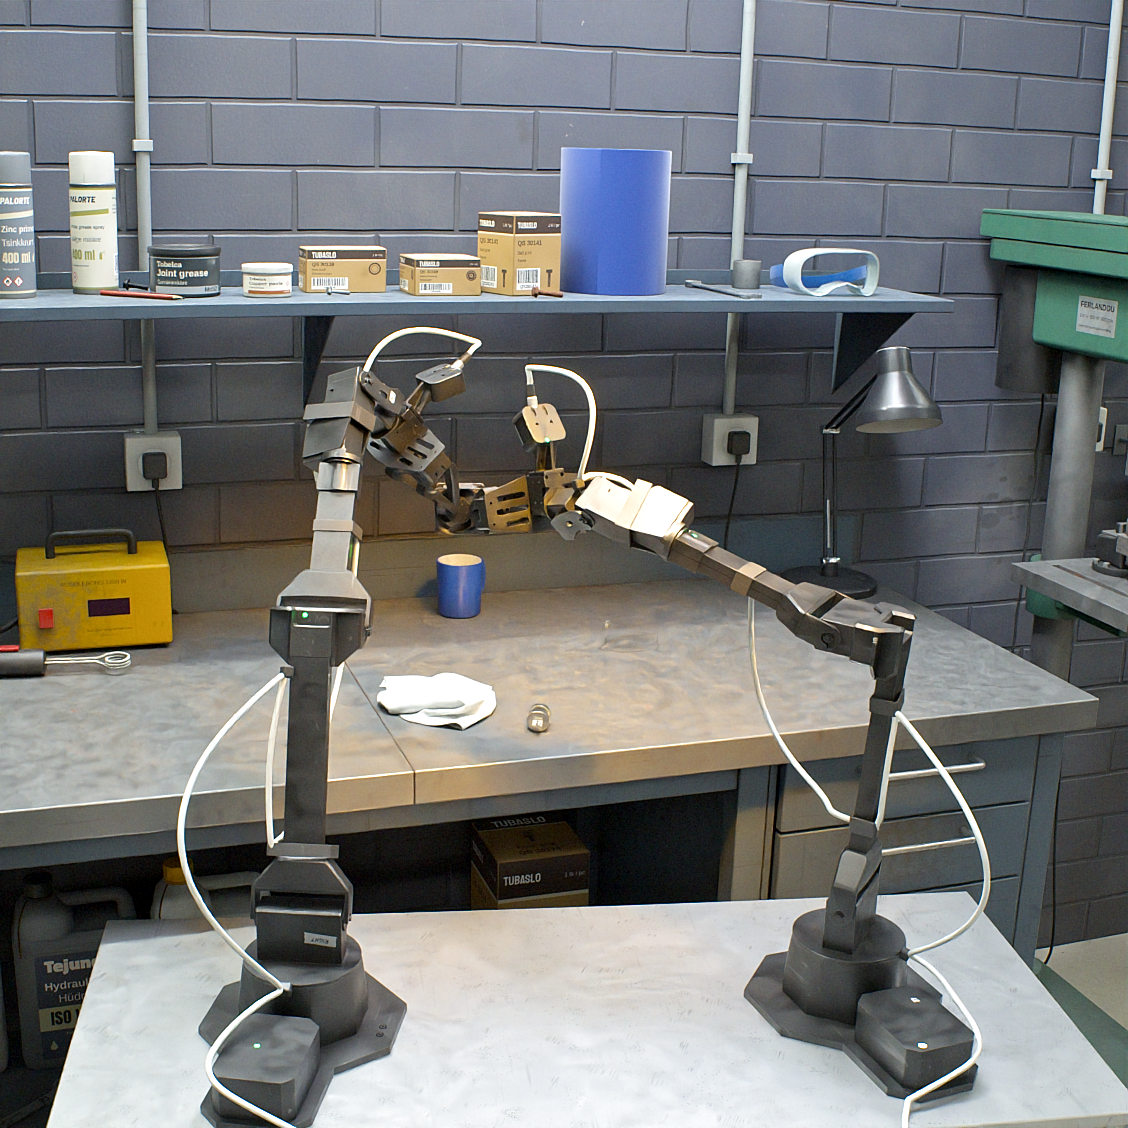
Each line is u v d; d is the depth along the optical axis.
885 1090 1.516
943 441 2.855
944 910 1.897
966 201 2.737
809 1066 1.562
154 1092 1.486
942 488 2.881
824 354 2.728
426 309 2.182
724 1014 1.656
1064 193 2.798
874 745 1.584
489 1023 1.628
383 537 2.557
